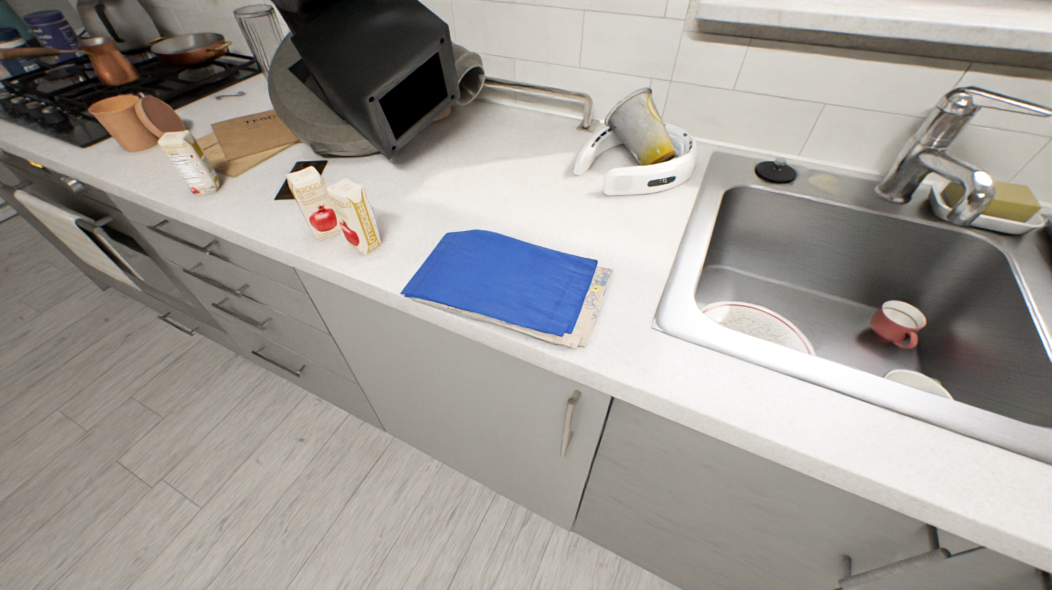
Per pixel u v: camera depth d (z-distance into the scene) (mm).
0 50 802
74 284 1924
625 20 774
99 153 888
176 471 1324
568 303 545
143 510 1247
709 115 817
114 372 1587
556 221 685
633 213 694
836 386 464
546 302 547
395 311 684
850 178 742
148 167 842
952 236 650
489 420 812
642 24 766
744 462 526
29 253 2087
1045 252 602
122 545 1184
